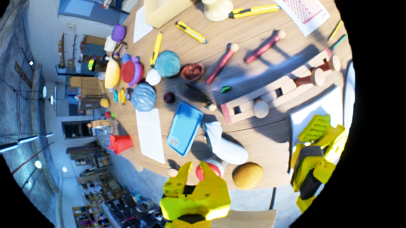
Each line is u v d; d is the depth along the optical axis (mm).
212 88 241
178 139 297
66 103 4616
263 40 161
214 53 239
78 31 2289
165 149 335
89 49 2851
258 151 156
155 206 1546
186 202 56
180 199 57
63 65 3083
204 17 253
